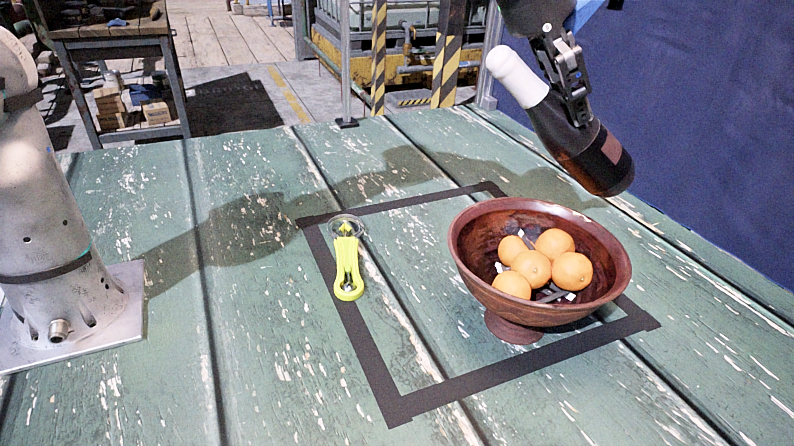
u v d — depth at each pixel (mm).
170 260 845
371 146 1279
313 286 804
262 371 655
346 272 824
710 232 957
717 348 725
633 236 970
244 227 940
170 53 2718
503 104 1519
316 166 1169
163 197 1020
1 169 538
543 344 717
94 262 678
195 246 882
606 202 1081
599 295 642
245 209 994
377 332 723
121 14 2678
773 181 834
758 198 862
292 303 768
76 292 655
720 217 932
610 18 1077
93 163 1134
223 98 4082
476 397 634
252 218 967
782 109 796
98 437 566
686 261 907
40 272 607
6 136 541
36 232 584
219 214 975
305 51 5090
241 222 954
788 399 653
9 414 586
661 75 990
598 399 640
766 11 789
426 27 4162
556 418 613
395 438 581
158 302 757
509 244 715
